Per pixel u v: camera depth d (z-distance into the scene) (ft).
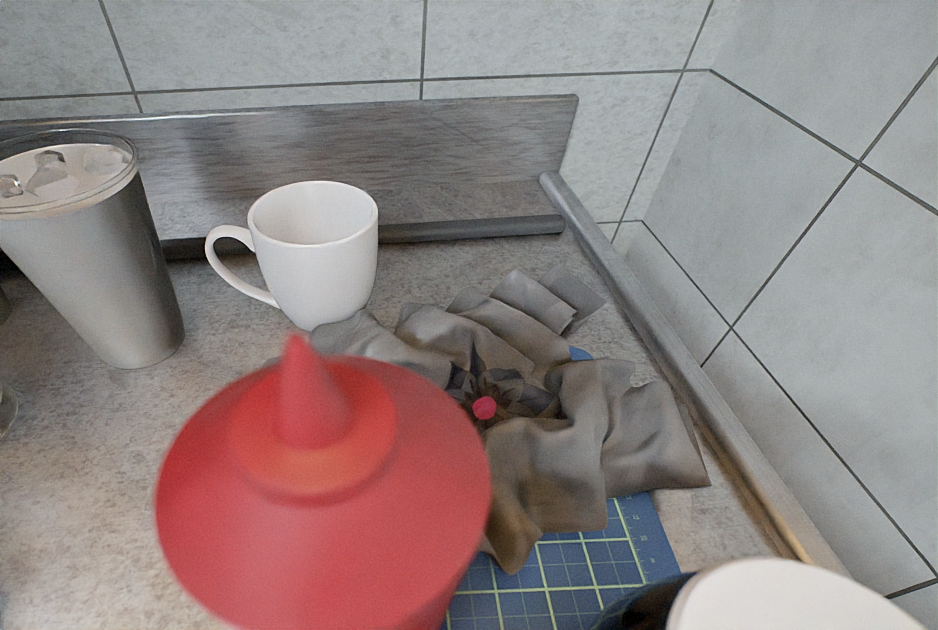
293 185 1.251
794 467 1.514
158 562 0.938
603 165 1.929
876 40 1.173
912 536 1.201
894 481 1.231
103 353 1.209
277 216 1.275
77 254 0.949
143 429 1.141
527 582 0.904
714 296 1.778
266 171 1.751
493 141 1.762
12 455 1.093
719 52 1.640
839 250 1.313
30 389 1.218
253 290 1.319
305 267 1.117
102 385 1.227
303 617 0.342
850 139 1.256
